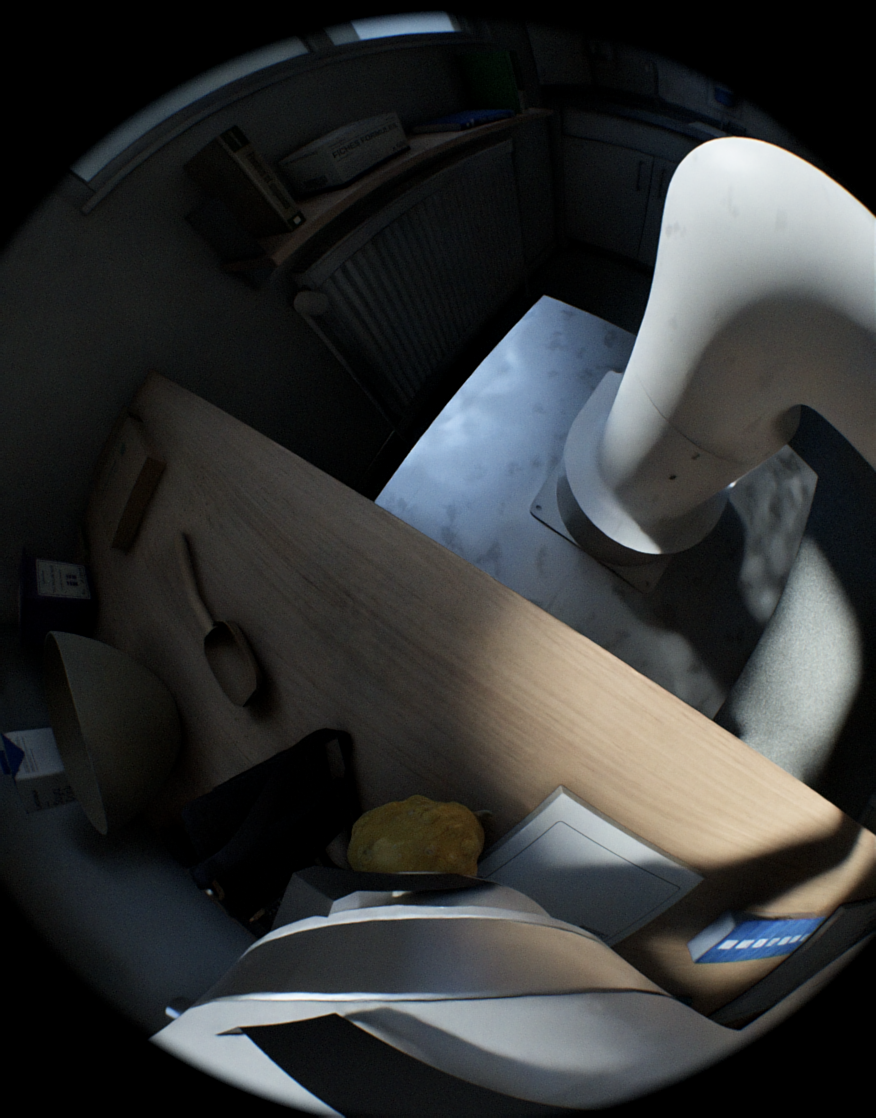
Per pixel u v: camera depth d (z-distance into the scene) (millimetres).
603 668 167
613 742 160
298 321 561
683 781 146
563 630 174
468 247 675
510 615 181
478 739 177
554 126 429
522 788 168
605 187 652
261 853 104
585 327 290
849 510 740
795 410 74
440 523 302
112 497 263
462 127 262
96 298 179
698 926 116
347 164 245
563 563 275
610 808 155
